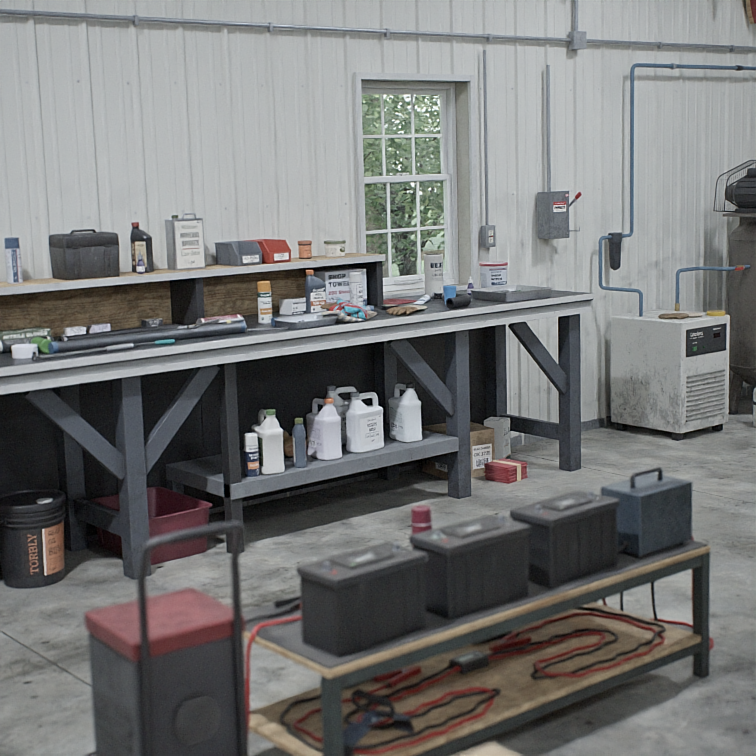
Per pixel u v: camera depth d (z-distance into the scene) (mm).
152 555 5915
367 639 3570
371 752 3635
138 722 3174
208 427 6684
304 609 3598
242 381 6786
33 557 5630
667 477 4468
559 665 4233
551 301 7106
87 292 6184
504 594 3897
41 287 5749
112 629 3233
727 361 8328
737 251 8738
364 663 3515
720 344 8259
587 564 4128
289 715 3912
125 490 5677
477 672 4194
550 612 3967
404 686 4073
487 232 7730
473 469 7367
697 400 8176
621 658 4278
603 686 4160
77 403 6108
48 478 6157
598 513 4141
